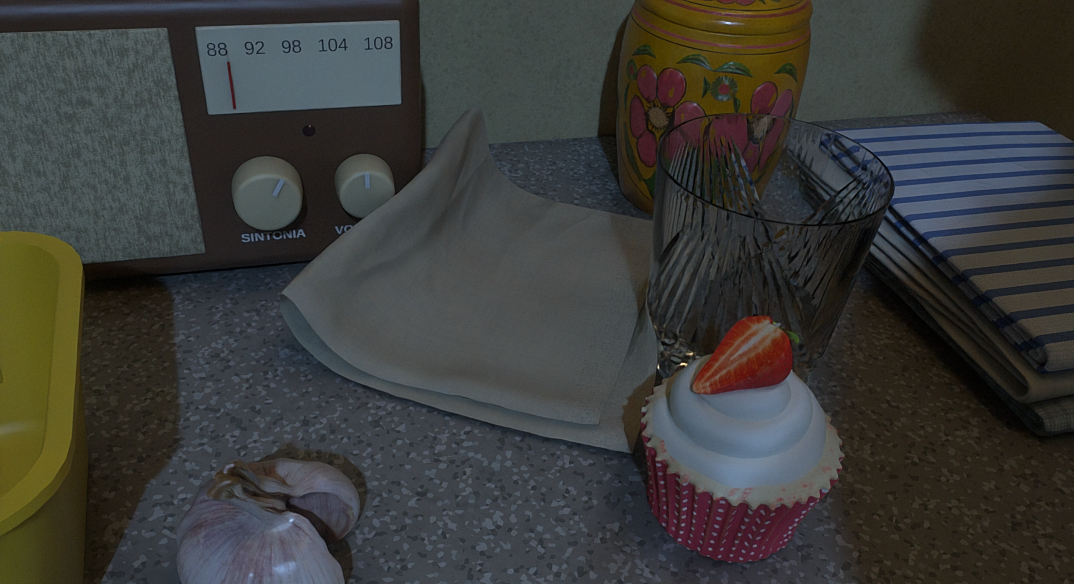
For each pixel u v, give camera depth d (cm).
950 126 53.2
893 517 34.2
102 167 38.5
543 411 36.5
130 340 39.7
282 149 40.3
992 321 39.9
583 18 53.9
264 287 43.4
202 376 38.2
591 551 32.2
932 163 49.1
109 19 35.4
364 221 39.7
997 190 47.0
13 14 34.5
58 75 36.0
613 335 40.9
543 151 56.1
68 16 35.0
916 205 45.4
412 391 37.8
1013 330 38.6
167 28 36.1
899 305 45.3
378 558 31.4
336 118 40.1
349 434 36.0
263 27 36.9
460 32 52.5
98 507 32.4
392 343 39.4
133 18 35.6
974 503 35.0
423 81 53.6
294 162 40.8
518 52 54.1
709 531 31.2
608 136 58.2
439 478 34.5
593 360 39.6
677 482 30.7
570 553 32.1
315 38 37.7
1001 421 38.9
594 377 38.6
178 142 38.8
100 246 40.6
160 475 33.8
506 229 47.7
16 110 36.3
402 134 41.3
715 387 30.1
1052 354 36.6
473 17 52.2
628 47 47.2
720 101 45.0
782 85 45.4
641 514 33.7
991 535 33.8
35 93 36.1
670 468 30.4
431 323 41.0
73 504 27.5
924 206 45.3
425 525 32.7
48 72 35.8
